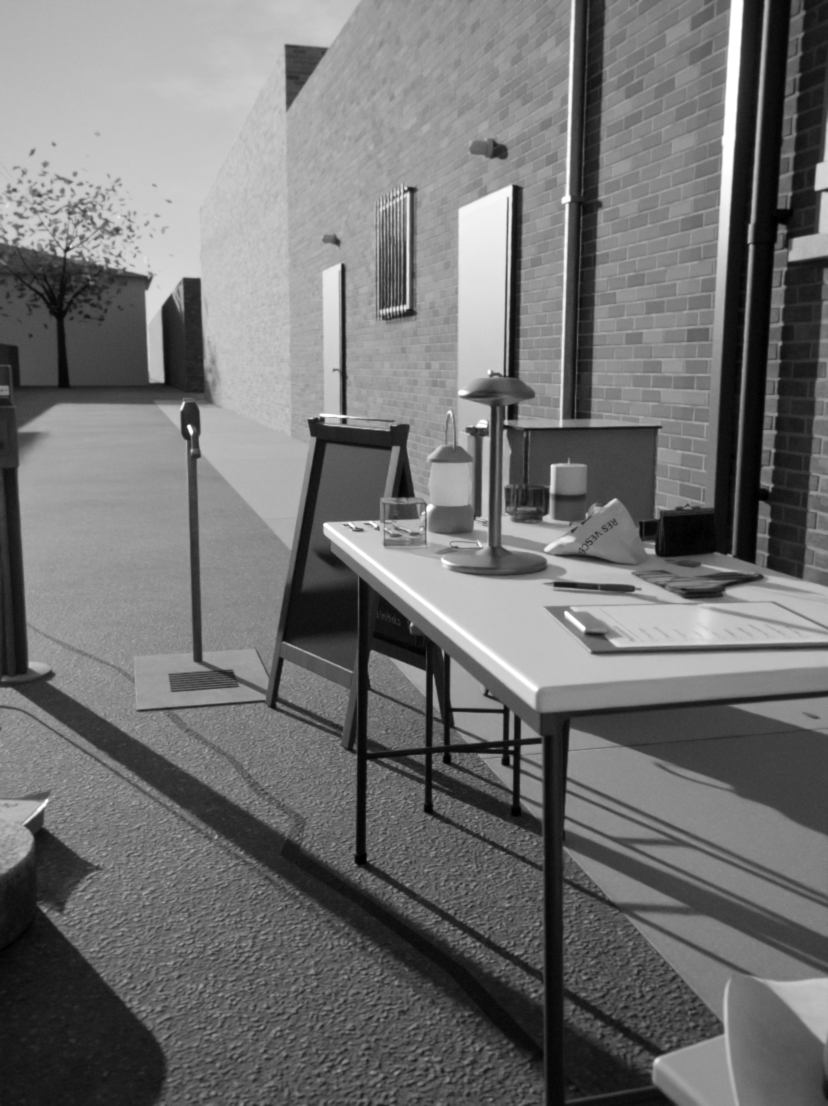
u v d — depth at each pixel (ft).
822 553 12.795
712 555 6.058
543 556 6.016
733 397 14.379
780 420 13.491
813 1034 3.178
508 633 4.289
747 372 13.502
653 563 5.810
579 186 18.796
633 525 5.923
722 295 14.180
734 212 13.957
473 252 24.271
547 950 3.898
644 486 11.054
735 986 3.244
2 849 6.816
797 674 3.801
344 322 39.172
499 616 4.579
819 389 12.724
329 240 40.190
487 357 23.621
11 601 11.997
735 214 13.965
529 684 3.642
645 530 6.535
